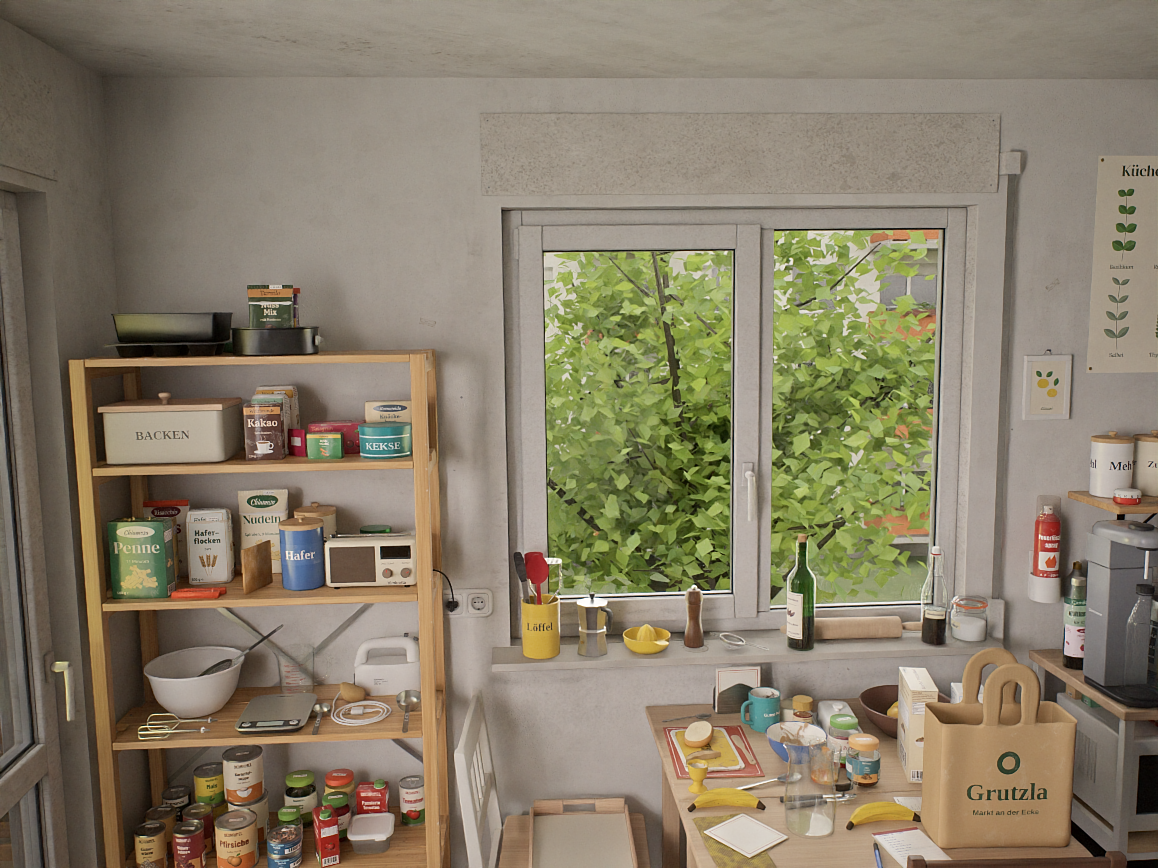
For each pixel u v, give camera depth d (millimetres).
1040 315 2742
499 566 2724
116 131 2521
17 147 2047
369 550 2390
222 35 2153
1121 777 2437
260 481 2652
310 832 2622
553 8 1994
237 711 2525
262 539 2547
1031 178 2695
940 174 2669
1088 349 2762
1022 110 2671
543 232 2665
